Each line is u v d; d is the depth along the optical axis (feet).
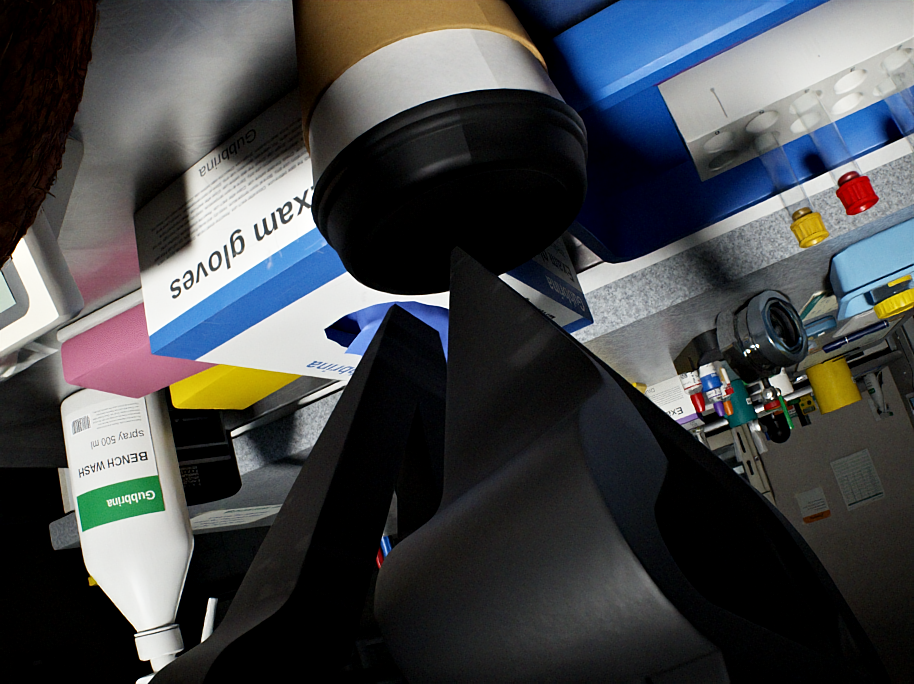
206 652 0.218
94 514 1.356
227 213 0.792
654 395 3.100
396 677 13.094
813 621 0.199
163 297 0.836
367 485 0.289
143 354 1.097
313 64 0.463
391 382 0.333
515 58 0.435
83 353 1.105
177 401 1.422
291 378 1.475
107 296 1.087
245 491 2.615
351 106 0.426
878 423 10.404
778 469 11.089
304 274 0.761
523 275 1.019
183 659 0.233
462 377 0.237
